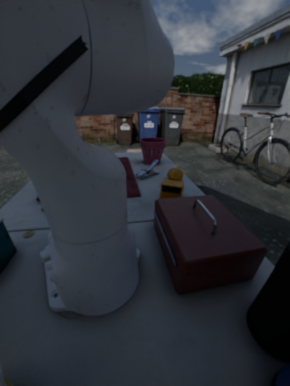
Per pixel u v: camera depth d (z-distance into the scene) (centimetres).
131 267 27.4
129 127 442.4
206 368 18.9
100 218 18.7
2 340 20.5
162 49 16.3
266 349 20.0
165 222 33.2
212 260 24.8
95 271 21.7
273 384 16.7
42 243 37.3
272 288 19.0
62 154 13.7
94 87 13.9
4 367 18.1
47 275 29.0
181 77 512.3
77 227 18.2
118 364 19.2
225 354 20.1
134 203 54.5
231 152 424.9
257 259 26.9
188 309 25.4
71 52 11.1
